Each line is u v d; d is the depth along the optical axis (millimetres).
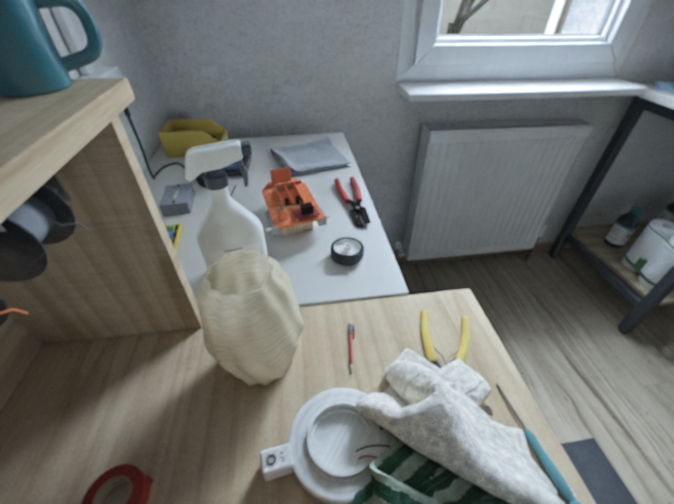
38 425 401
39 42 244
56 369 457
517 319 1493
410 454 344
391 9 1022
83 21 263
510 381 447
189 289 472
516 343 1397
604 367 1311
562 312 1523
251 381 435
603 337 1419
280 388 440
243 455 378
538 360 1335
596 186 1511
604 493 988
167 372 455
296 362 469
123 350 481
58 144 204
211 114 1149
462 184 1356
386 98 1199
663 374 1288
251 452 380
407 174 1421
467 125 1237
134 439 390
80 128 227
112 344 489
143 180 358
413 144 1334
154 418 408
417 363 425
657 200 1744
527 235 1611
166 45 1000
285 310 377
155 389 437
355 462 357
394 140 1311
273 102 1153
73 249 387
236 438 392
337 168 912
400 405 396
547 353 1359
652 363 1324
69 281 417
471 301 556
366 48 1084
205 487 354
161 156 975
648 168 1590
